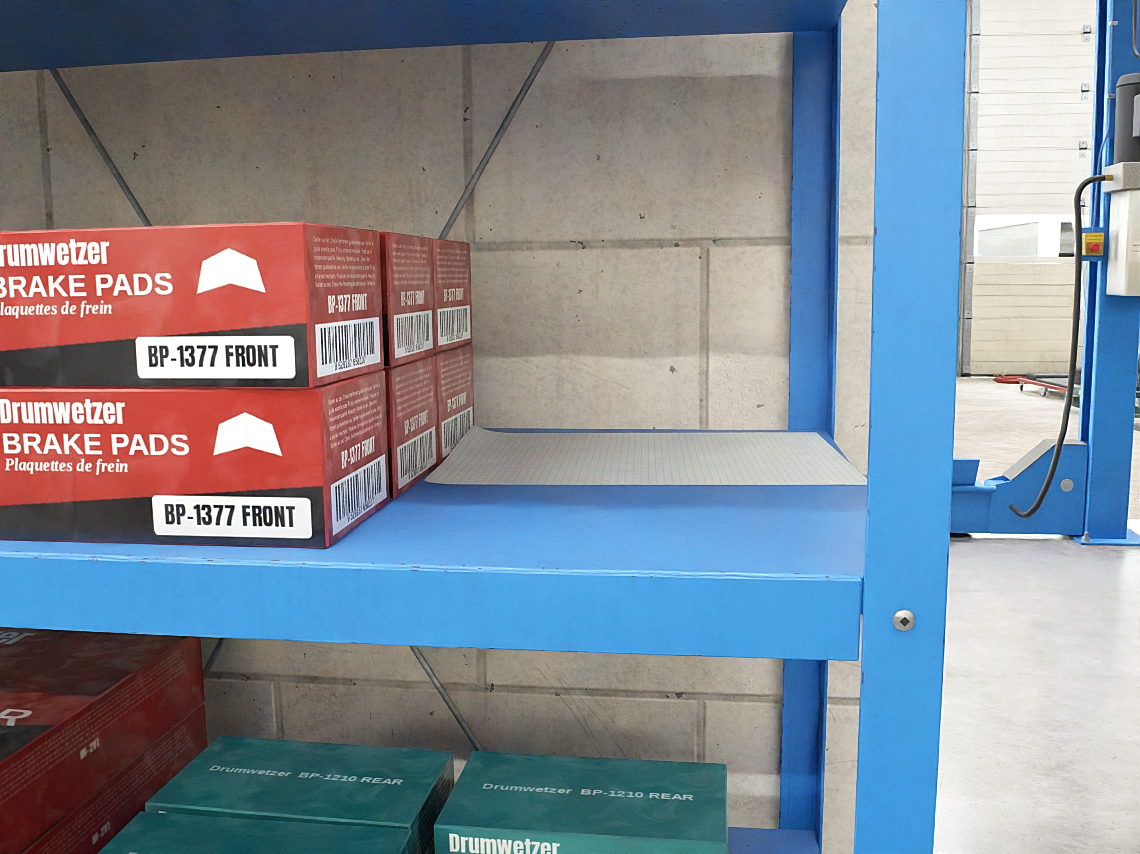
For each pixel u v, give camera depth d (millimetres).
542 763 719
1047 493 3823
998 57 9482
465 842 636
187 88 930
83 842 711
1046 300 9718
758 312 891
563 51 882
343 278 528
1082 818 1865
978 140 9603
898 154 419
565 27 806
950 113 414
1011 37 9437
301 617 483
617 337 910
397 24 787
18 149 960
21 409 513
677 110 876
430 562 479
